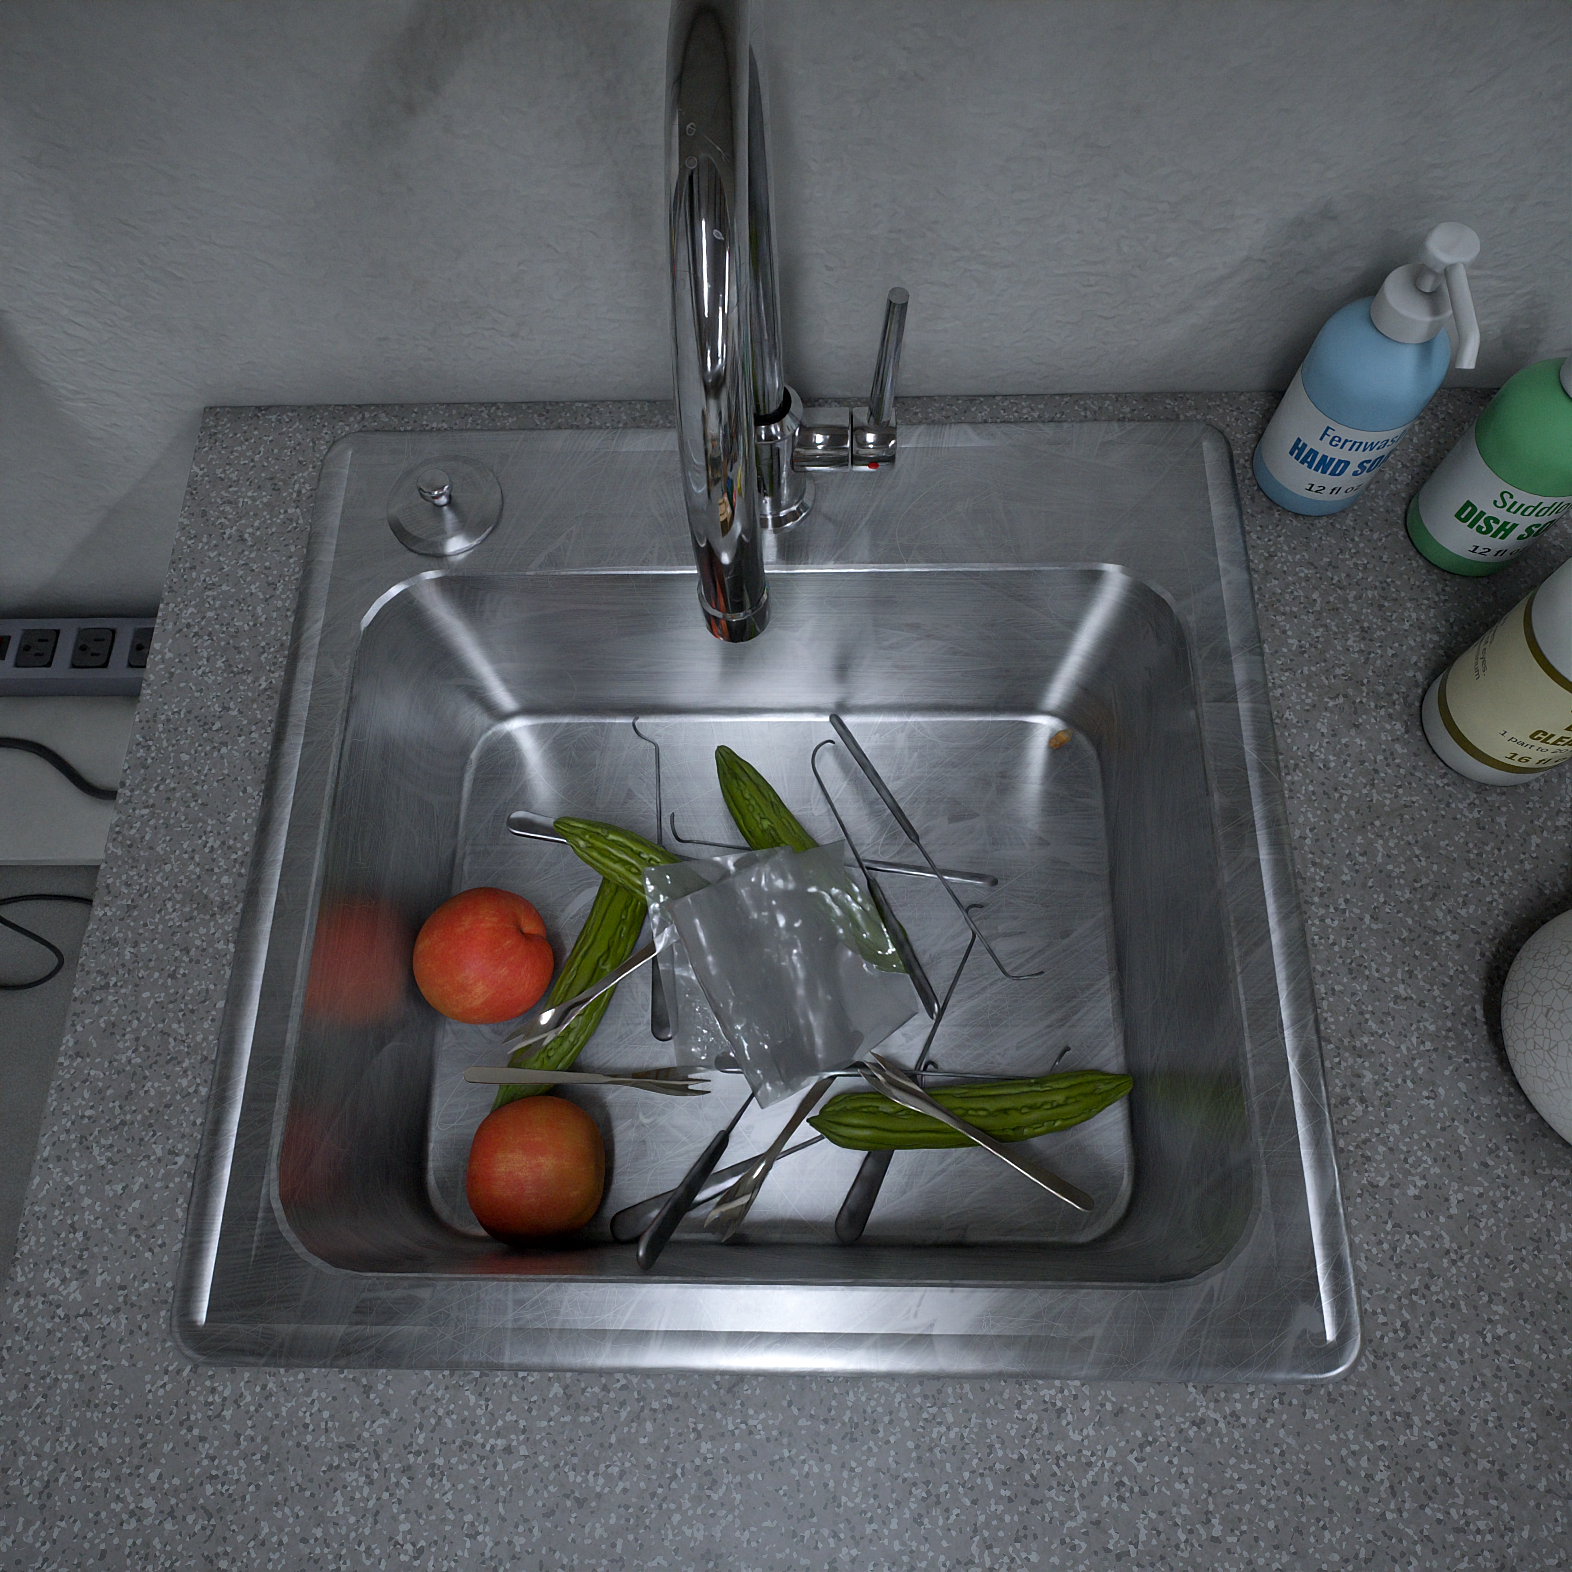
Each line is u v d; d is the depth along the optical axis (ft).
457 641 2.408
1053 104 1.722
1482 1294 1.719
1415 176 1.833
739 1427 1.692
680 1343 1.722
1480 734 1.886
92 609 3.178
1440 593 2.128
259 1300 1.768
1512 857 1.950
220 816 2.058
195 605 2.212
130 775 2.092
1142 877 2.325
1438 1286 1.725
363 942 2.154
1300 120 1.743
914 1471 1.665
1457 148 1.785
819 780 2.620
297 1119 1.906
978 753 2.648
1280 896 1.927
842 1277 1.776
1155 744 2.267
